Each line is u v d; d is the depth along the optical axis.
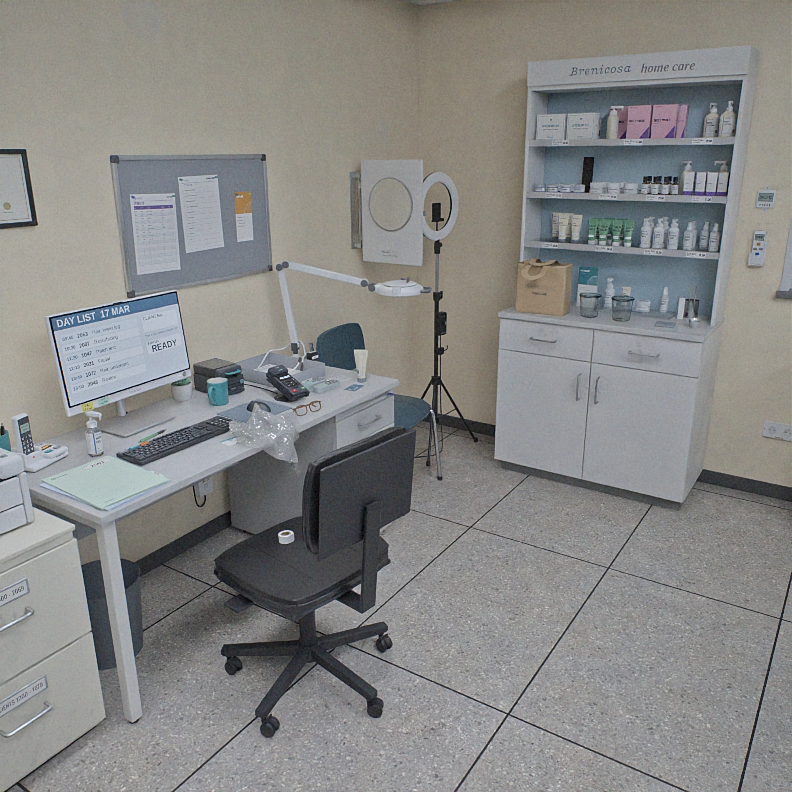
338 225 3.775
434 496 3.736
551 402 3.726
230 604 2.189
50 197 2.448
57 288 2.524
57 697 2.054
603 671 2.471
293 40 3.279
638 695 2.362
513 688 2.396
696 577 3.013
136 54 2.629
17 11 2.259
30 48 2.311
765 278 3.459
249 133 3.151
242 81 3.069
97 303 2.666
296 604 2.063
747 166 3.375
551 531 3.385
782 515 3.521
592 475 3.710
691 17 3.338
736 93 3.298
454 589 2.940
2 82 2.257
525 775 2.061
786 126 3.250
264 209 3.287
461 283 4.363
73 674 2.087
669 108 3.309
